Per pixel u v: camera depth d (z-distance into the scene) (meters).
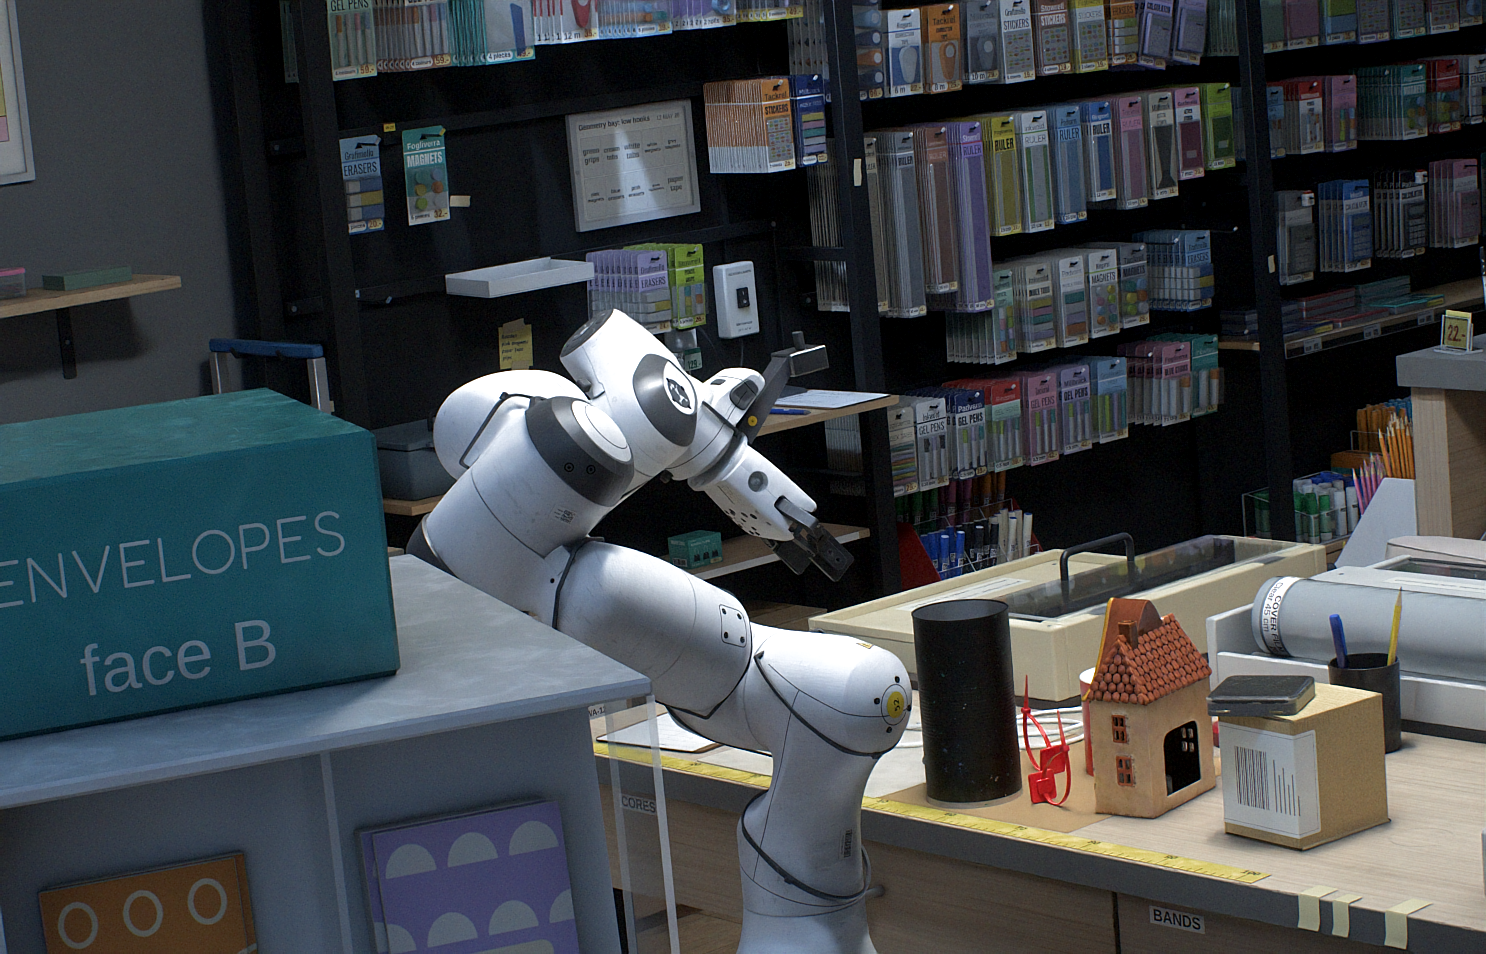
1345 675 3.488
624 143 6.270
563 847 1.515
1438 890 3.022
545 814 1.512
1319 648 3.712
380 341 5.935
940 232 6.562
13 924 1.442
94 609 1.451
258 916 1.481
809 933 2.966
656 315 6.093
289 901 1.486
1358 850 3.170
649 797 3.804
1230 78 7.421
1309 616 3.712
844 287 6.513
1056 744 3.655
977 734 3.433
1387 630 3.629
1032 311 6.745
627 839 3.849
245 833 1.478
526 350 6.153
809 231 6.604
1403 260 7.878
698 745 3.797
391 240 5.937
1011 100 6.961
